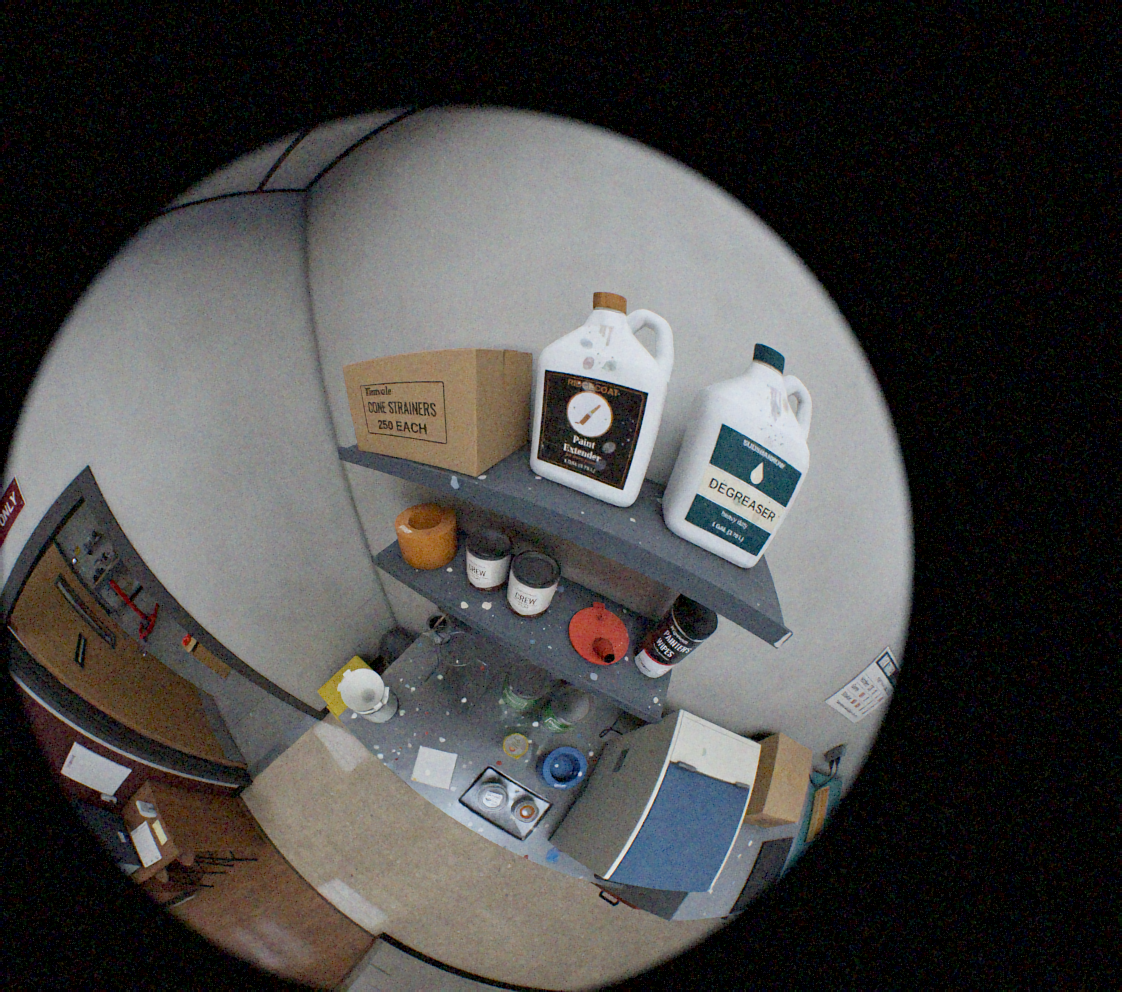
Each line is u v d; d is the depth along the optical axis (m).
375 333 0.542
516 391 0.369
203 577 0.714
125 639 0.769
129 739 0.348
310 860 0.758
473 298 0.358
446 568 0.720
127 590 2.365
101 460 0.228
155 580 0.523
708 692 0.500
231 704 1.601
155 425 0.369
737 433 0.146
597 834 0.352
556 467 0.347
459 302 0.379
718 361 0.181
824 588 0.149
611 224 0.112
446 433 0.359
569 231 0.162
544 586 0.501
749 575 0.208
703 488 0.211
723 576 0.214
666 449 0.339
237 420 0.619
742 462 0.158
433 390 0.323
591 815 0.456
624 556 0.262
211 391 0.486
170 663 1.754
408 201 0.190
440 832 1.059
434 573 0.708
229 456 0.655
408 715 0.947
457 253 0.288
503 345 0.405
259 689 1.762
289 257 0.359
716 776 0.270
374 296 0.453
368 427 0.449
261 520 0.868
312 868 0.706
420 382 0.325
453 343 0.459
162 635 2.013
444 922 0.473
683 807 0.252
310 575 1.182
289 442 0.831
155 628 2.073
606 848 0.274
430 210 0.207
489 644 1.158
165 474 0.470
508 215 0.177
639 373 0.195
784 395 0.082
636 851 0.214
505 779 0.735
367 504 1.148
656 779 0.342
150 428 0.357
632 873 0.169
